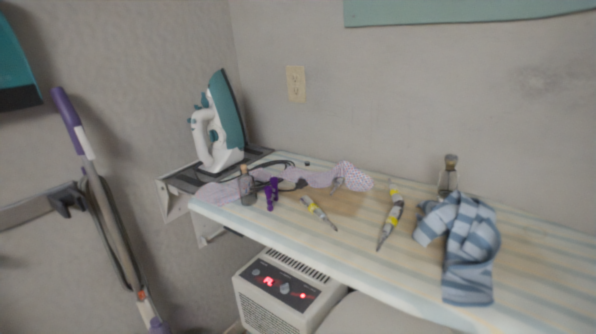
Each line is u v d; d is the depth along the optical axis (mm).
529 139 686
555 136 656
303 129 1088
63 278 854
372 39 825
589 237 576
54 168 790
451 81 745
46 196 776
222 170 990
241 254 1391
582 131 629
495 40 659
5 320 784
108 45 830
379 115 893
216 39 1080
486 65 687
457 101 753
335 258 594
